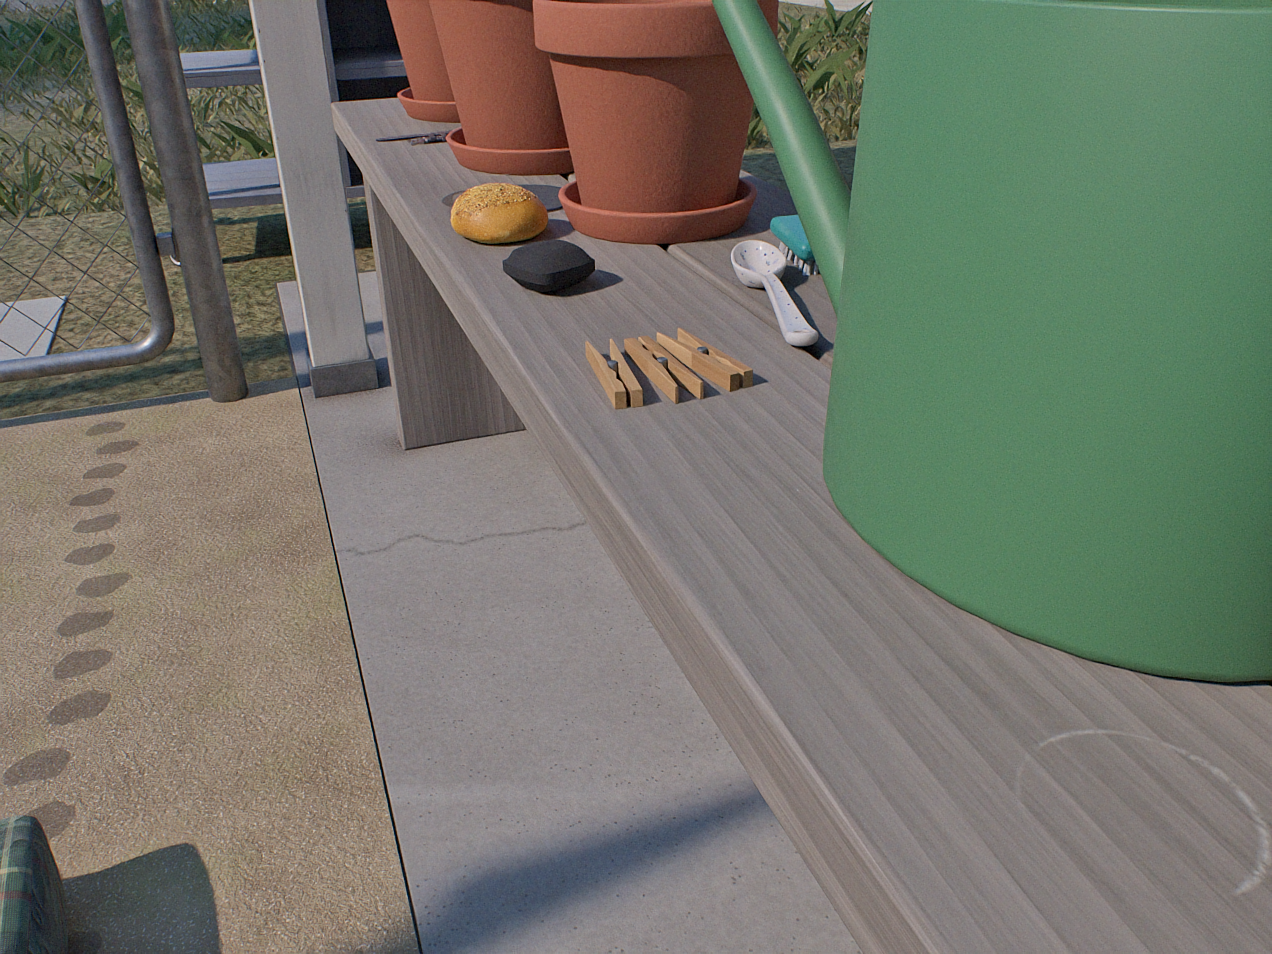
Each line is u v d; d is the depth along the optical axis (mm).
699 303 687
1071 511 338
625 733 995
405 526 1336
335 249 1611
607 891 836
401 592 1207
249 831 895
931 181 346
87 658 1107
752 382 567
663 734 993
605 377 559
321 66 1497
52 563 1272
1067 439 331
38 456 1525
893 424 388
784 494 464
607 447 507
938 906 273
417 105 1285
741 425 526
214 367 1653
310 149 1539
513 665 1087
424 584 1221
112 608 1187
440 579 1229
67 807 923
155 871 859
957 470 364
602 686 1055
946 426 363
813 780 315
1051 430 333
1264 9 265
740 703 359
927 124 343
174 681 1072
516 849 875
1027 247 321
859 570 410
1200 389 306
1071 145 302
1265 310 292
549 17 753
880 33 369
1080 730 329
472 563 1258
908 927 272
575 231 845
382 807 916
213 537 1318
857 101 4065
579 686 1056
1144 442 318
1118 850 288
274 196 2304
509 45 964
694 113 764
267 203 2307
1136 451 320
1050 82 301
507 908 823
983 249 333
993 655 363
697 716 1014
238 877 852
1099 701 341
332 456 1512
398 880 847
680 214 791
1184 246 293
